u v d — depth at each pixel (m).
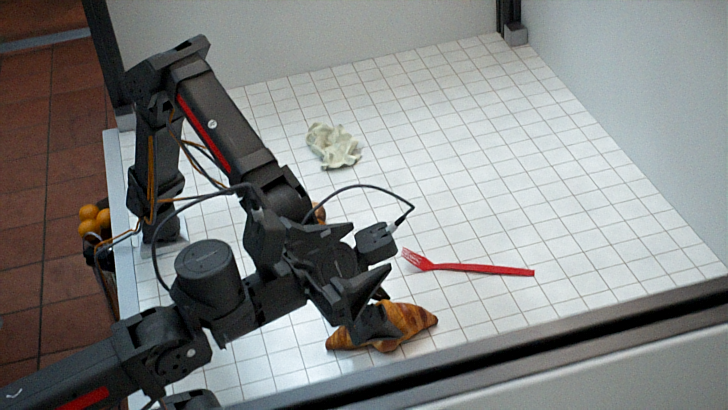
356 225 1.604
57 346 2.646
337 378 0.588
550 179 1.651
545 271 1.472
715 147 1.389
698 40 1.366
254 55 1.969
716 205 1.425
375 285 1.087
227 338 1.054
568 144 1.726
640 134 1.614
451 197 1.638
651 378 0.595
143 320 1.045
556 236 1.533
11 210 3.171
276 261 1.039
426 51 2.041
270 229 1.017
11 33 4.214
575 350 0.587
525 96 1.865
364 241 1.275
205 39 1.264
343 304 1.036
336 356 1.375
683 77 1.431
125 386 1.024
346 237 1.582
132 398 1.354
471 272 1.486
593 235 1.526
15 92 3.795
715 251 1.460
